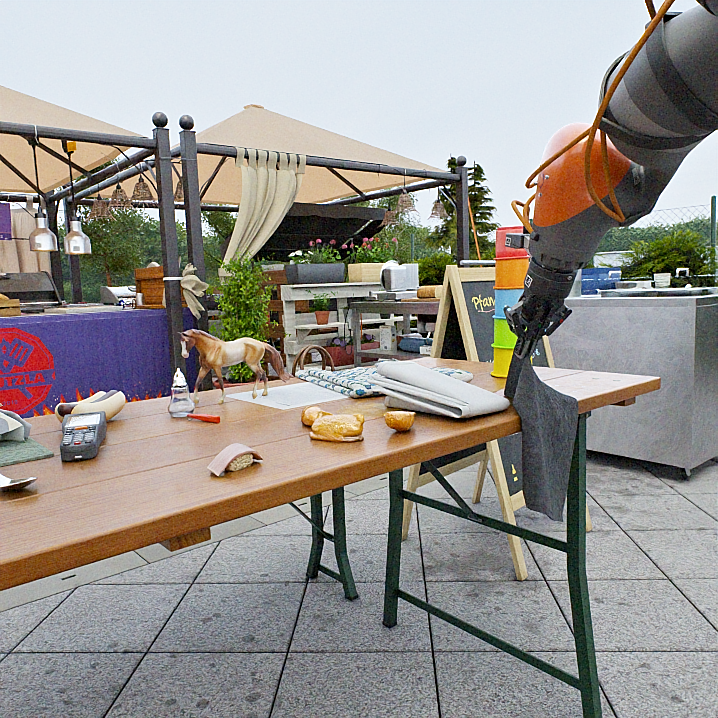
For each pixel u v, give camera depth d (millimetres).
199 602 1991
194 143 4519
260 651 1713
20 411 4188
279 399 1261
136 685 1582
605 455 3439
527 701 1463
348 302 7642
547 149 898
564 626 1771
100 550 590
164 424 1066
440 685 1534
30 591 2112
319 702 1489
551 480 1075
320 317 4839
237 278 4368
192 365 4972
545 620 1806
